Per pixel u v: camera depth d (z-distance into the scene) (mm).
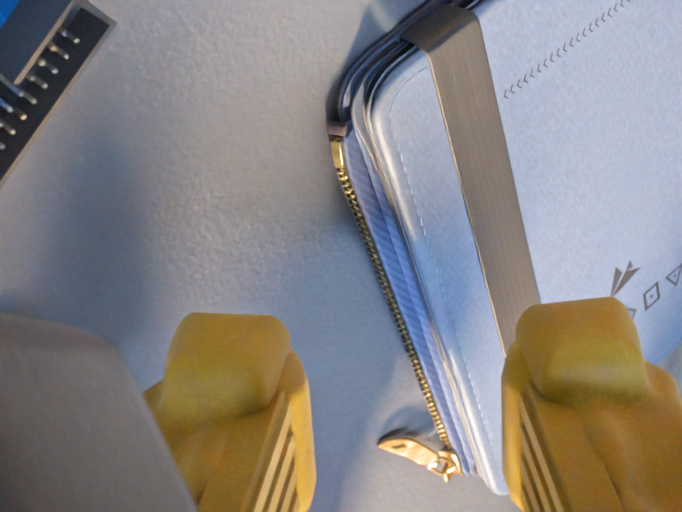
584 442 189
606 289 341
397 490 341
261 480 188
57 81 212
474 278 305
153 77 237
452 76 269
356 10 261
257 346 200
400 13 269
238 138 256
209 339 201
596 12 290
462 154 282
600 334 199
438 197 285
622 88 307
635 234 338
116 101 234
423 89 267
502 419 210
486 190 292
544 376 197
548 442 190
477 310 311
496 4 269
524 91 287
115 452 71
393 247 293
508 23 274
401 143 270
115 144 238
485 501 371
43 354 69
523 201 303
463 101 275
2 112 215
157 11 232
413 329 308
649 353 369
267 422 196
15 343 67
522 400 201
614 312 203
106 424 72
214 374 198
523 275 315
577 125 303
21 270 237
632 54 304
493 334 319
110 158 239
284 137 264
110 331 256
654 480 185
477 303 310
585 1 286
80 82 228
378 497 337
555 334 199
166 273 259
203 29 240
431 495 352
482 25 270
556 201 311
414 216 283
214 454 190
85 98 230
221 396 198
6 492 59
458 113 275
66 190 236
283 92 258
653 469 186
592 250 329
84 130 233
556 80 292
